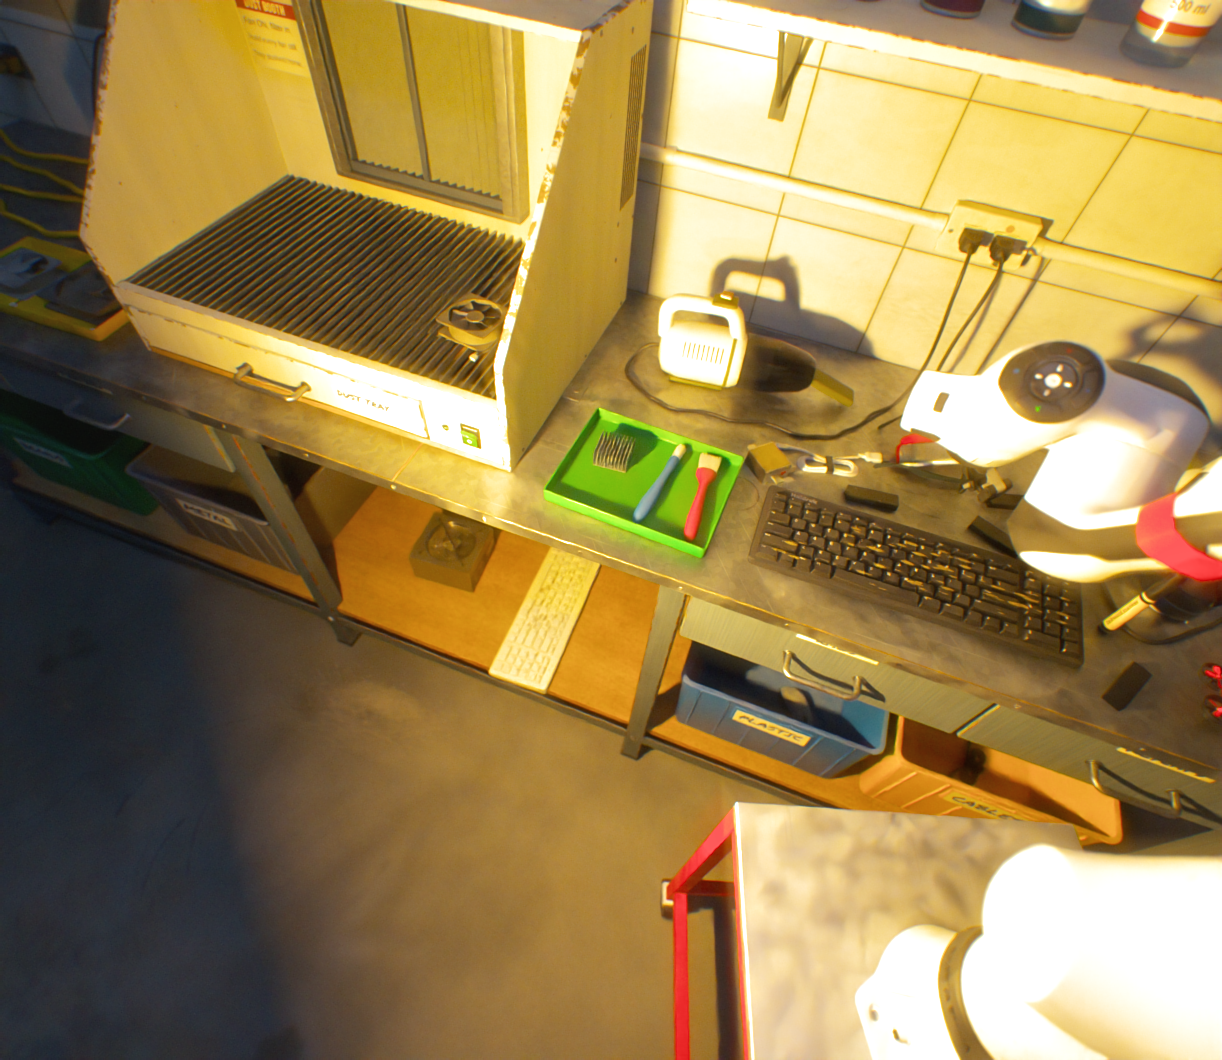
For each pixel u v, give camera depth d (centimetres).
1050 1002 37.0
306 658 159.0
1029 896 39.1
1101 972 35.3
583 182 83.1
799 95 90.4
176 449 112.2
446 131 98.1
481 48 87.3
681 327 102.0
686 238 111.6
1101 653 83.0
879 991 65.2
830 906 70.3
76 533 175.1
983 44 66.2
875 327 111.8
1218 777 75.7
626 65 83.7
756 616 84.2
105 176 87.5
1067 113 81.9
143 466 142.6
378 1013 119.3
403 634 146.8
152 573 169.6
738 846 73.4
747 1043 64.5
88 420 107.5
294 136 109.8
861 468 99.4
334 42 93.7
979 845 75.3
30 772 139.0
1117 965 35.0
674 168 103.6
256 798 139.3
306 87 102.4
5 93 141.1
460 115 95.3
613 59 79.2
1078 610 84.5
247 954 123.0
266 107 107.3
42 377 109.6
